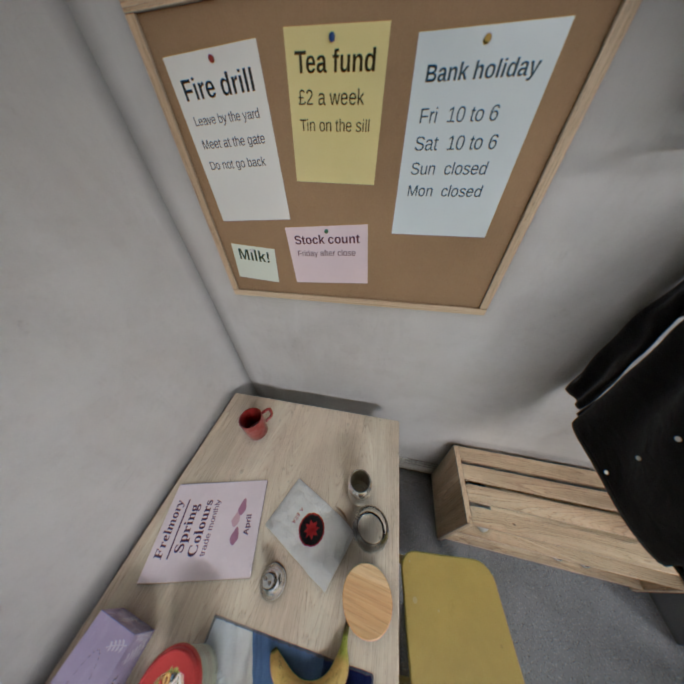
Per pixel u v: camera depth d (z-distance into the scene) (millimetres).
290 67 371
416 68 344
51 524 438
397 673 433
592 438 578
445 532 1024
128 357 541
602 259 464
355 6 319
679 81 309
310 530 595
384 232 510
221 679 434
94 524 510
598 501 865
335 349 818
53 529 442
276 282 665
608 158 370
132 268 528
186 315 690
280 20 342
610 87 324
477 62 328
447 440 1077
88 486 491
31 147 363
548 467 960
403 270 560
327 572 525
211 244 637
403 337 713
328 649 457
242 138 449
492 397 810
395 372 832
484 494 895
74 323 438
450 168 413
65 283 420
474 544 1050
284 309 741
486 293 549
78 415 460
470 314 611
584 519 826
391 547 569
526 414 832
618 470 514
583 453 917
